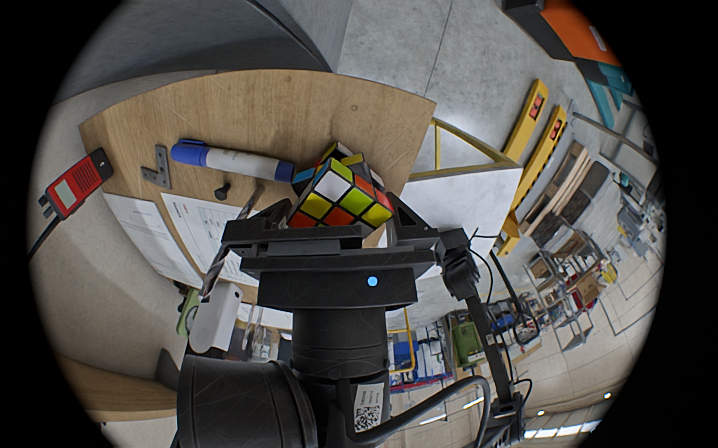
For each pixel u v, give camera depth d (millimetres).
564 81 399
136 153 115
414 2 394
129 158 116
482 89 694
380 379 67
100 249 143
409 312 3165
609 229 1677
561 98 509
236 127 124
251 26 88
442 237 466
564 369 4051
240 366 53
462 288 350
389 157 150
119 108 68
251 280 306
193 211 186
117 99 106
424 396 8243
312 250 90
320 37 184
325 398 56
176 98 91
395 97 113
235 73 90
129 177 134
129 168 125
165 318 344
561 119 578
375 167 157
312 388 60
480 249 550
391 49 620
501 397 181
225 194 151
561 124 616
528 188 1101
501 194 379
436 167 915
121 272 202
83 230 99
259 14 66
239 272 287
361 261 83
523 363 8050
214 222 200
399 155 148
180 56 120
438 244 491
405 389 5218
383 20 499
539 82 478
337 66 636
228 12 51
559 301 1455
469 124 876
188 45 91
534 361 7090
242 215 134
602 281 3572
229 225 99
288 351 650
